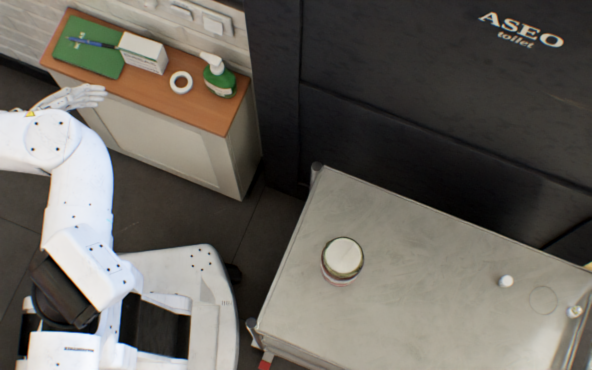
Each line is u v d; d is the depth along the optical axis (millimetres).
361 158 2121
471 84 1471
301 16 1481
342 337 1832
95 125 2481
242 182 2532
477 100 1523
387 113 1759
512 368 1815
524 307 1847
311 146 2196
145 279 2337
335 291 1857
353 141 2021
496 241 1884
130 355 1634
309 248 1880
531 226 2086
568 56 1251
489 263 1872
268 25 1556
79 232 1220
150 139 2379
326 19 1460
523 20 1208
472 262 1872
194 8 1753
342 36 1498
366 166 2167
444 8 1265
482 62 1378
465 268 1869
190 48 2021
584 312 1841
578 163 1607
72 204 1272
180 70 2040
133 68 2041
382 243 1883
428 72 1495
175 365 2049
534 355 1822
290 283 1861
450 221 1896
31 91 2878
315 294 1855
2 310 2692
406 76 1549
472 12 1243
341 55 1577
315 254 1877
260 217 2767
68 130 1299
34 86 2882
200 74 2037
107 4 1968
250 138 2372
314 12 1453
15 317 2687
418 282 1861
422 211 1901
